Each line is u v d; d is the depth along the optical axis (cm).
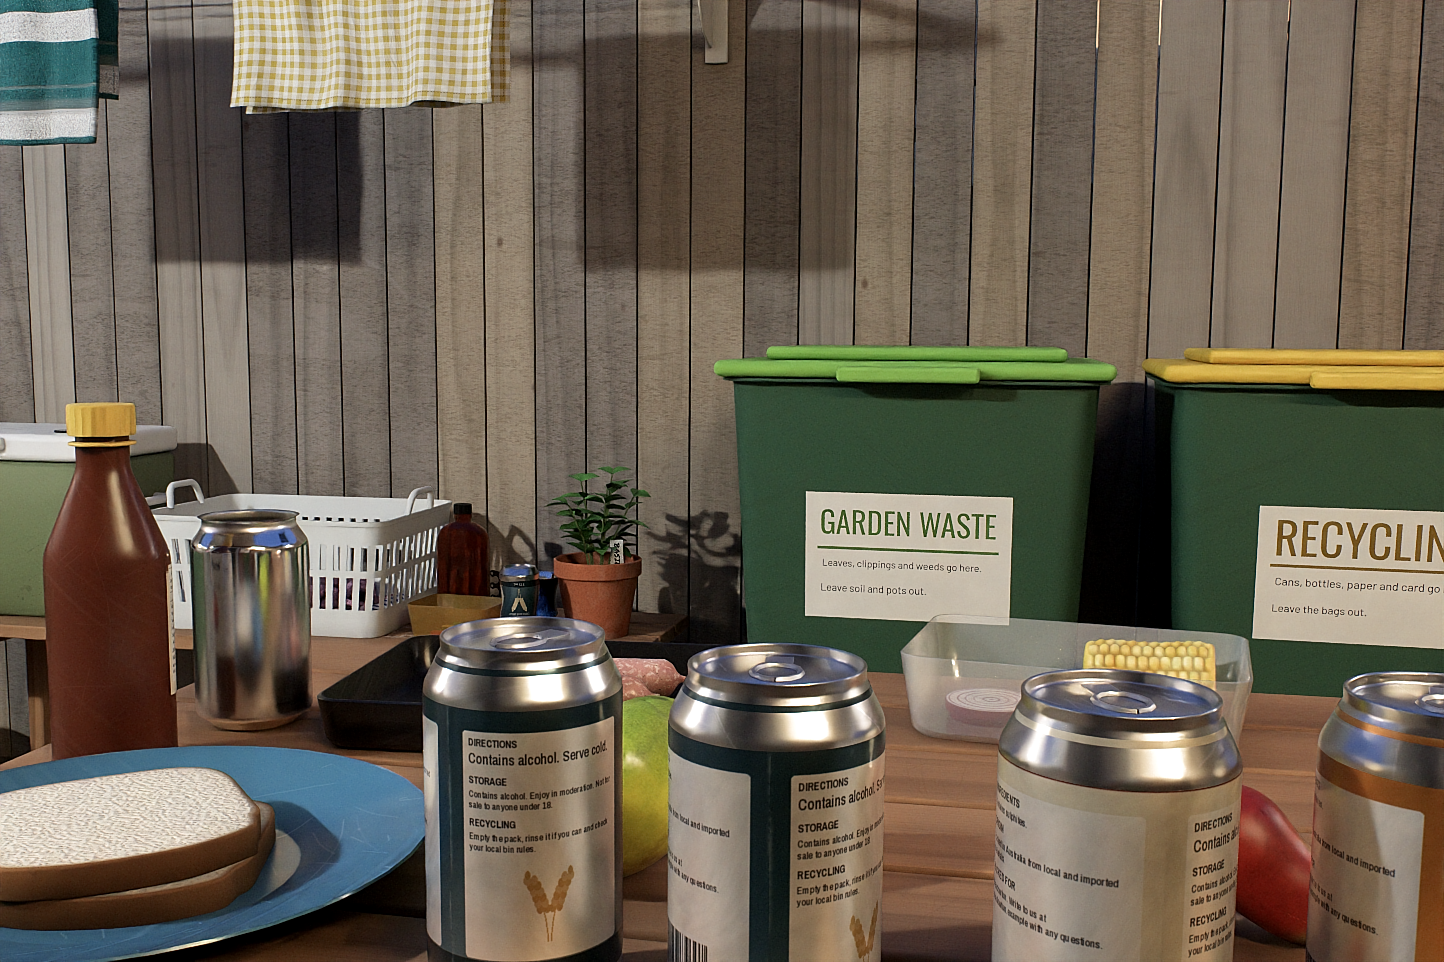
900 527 183.1
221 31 268.0
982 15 235.4
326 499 265.8
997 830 39.5
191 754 69.5
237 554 77.8
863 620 186.3
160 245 276.0
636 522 236.3
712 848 40.1
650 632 240.1
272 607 78.8
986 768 74.1
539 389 260.9
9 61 219.7
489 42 190.7
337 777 66.9
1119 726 36.5
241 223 271.4
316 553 232.3
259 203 270.0
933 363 177.3
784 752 39.2
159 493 263.1
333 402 271.1
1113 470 238.6
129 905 52.6
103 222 278.5
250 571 78.0
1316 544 171.6
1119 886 36.3
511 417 262.9
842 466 183.5
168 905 53.1
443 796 44.4
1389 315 225.9
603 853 45.3
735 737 39.5
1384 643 171.4
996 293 239.9
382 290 266.2
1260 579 173.9
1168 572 195.5
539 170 256.3
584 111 253.5
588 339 257.6
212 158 271.3
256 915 52.0
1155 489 237.3
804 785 39.3
